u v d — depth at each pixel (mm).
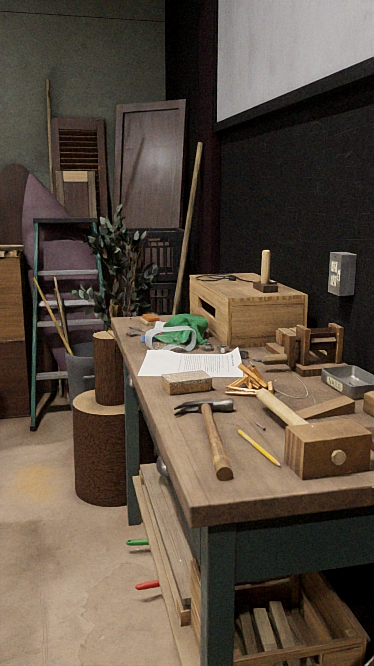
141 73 3690
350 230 1618
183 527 1820
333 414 1254
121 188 3722
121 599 1928
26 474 2761
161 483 2104
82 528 2332
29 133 3628
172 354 1719
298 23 1817
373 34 1399
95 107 3677
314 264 1858
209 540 966
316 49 1703
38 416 3482
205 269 3059
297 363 1570
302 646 1184
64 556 2154
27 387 3430
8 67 3519
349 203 1616
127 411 2234
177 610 1550
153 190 3613
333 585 1836
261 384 1397
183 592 1517
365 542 1050
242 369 1413
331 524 1025
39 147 3660
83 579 2027
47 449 3040
